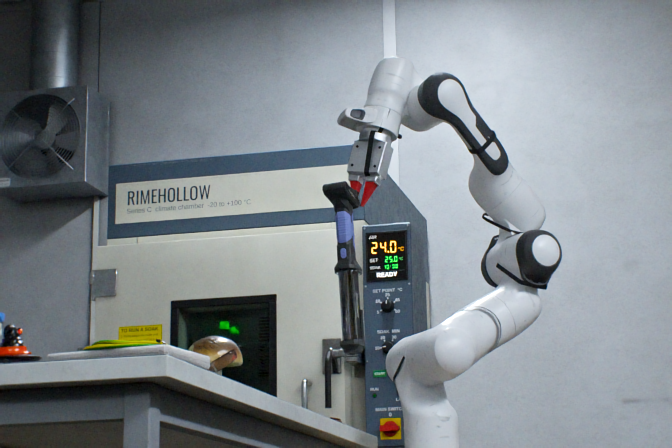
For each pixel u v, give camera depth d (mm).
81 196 6196
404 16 6039
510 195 3125
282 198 4749
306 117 6044
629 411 5447
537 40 5871
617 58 5772
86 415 2051
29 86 6200
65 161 5994
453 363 2887
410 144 5904
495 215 3152
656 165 5635
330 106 6029
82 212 6199
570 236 5654
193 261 4673
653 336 5488
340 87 6037
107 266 4744
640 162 5653
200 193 4824
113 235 4869
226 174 4819
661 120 5670
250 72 6155
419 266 4666
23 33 6473
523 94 5833
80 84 6344
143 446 2014
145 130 6215
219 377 2199
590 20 5835
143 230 4846
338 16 6114
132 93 6271
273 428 2608
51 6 6212
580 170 5704
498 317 3035
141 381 2031
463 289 5710
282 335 4542
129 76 6293
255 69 6153
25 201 6262
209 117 6154
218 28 6240
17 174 6279
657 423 5412
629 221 5610
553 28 5866
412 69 3120
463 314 3020
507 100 5844
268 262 4609
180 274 4674
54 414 2063
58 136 6114
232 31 6221
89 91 6072
